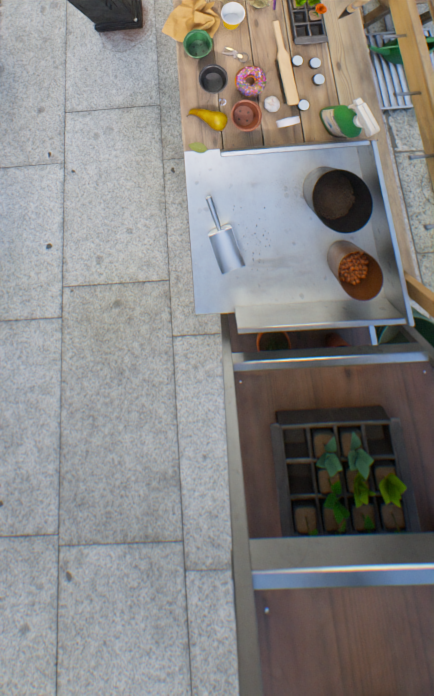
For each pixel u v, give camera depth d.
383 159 0.999
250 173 1.009
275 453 0.717
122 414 1.584
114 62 2.008
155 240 1.758
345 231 0.862
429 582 0.414
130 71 1.989
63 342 1.669
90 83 1.985
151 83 1.964
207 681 1.352
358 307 0.876
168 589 1.425
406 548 0.435
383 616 0.412
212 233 0.941
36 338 1.681
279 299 0.925
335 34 1.100
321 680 0.401
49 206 1.829
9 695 1.375
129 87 1.965
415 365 0.776
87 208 1.815
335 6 1.123
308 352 0.808
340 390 0.773
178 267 1.722
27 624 1.424
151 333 1.657
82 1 1.577
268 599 0.421
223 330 0.923
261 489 0.738
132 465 1.535
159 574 1.439
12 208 1.838
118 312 1.687
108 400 1.600
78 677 1.376
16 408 1.614
